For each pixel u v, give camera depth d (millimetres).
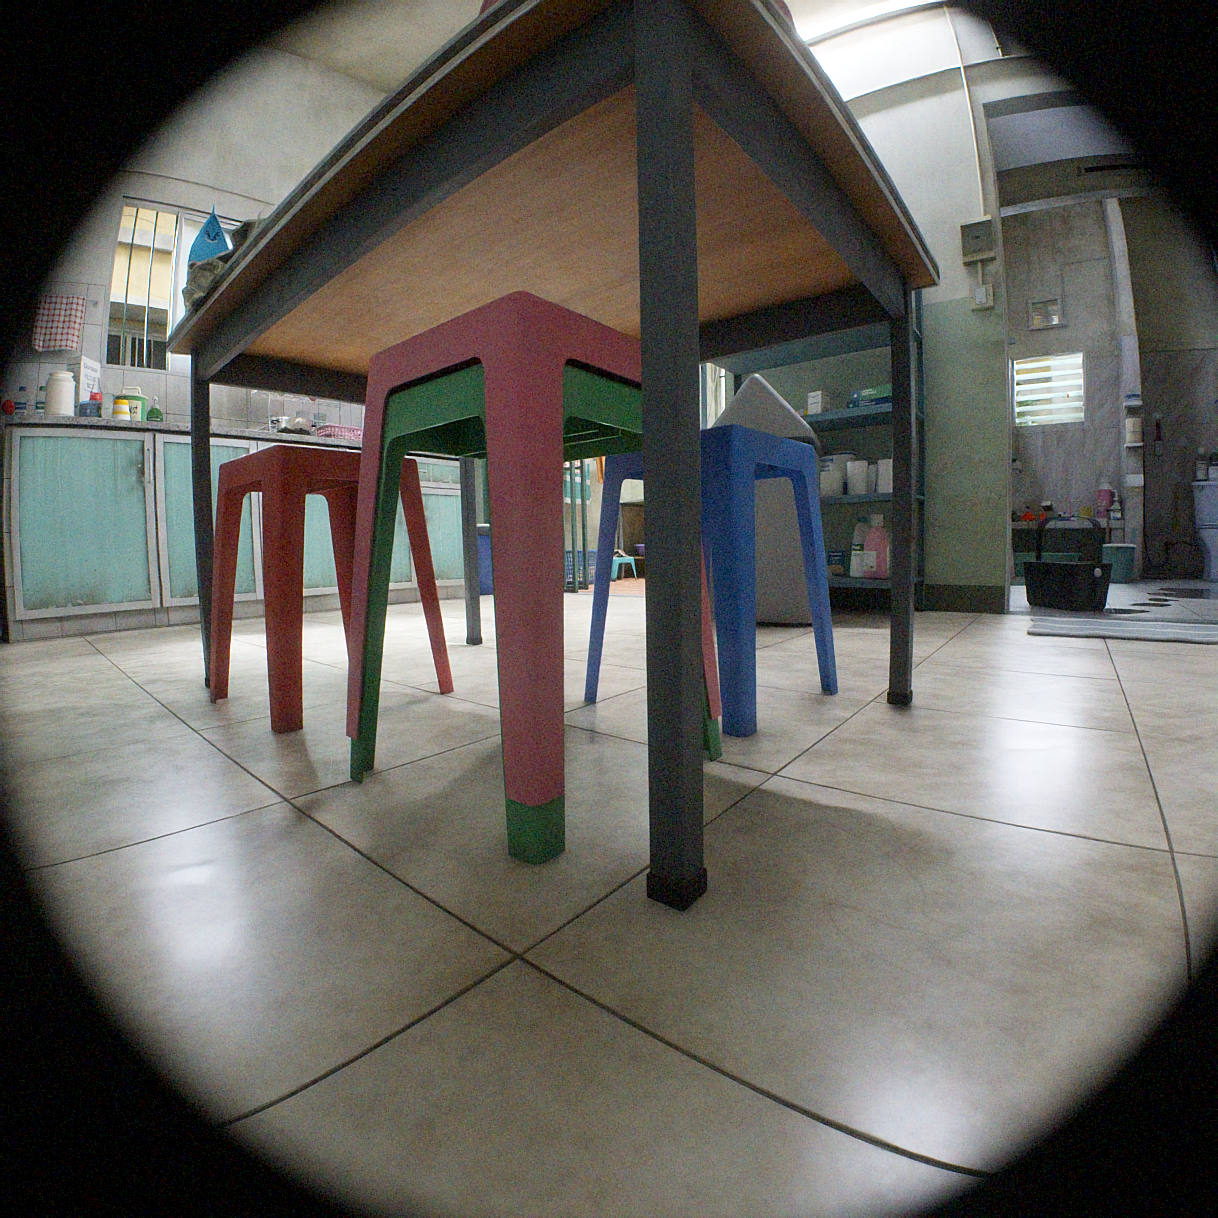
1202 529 3713
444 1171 223
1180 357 4013
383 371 639
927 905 421
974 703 970
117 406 2073
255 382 1207
